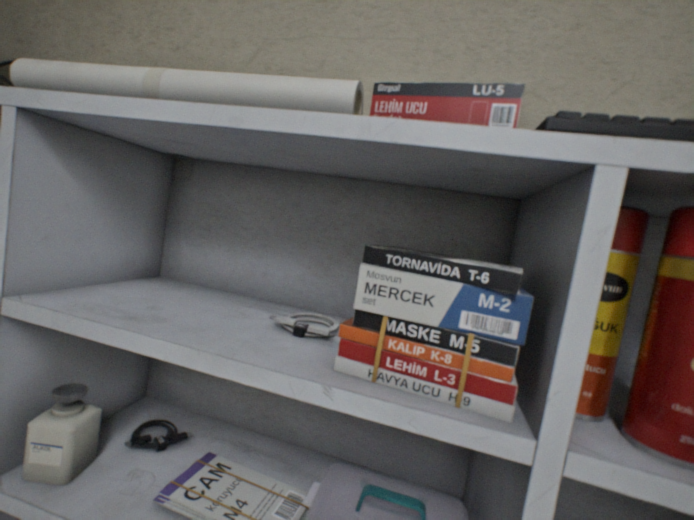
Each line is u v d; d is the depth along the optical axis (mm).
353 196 530
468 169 336
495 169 317
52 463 420
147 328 369
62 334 468
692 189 279
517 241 452
